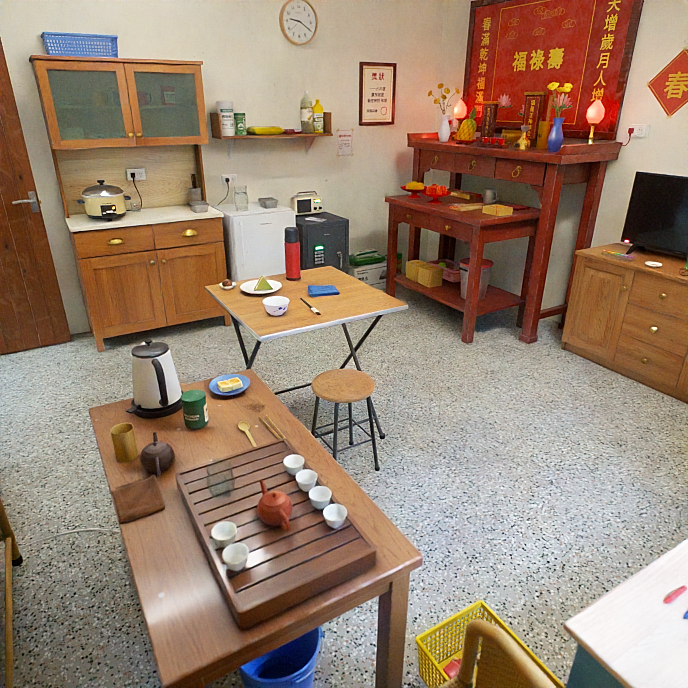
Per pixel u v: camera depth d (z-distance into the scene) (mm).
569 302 3489
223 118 3717
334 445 2273
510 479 2389
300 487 1345
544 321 4112
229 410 1799
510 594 1831
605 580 1885
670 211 3059
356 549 1180
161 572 1179
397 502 2251
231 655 1013
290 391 3115
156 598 1118
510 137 3714
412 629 1709
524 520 2155
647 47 3125
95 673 1577
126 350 3628
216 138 3795
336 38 4073
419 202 3920
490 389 3138
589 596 1824
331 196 4546
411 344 3720
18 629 1709
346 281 2675
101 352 3599
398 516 2175
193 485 1376
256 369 3371
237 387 1919
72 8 3197
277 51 3888
